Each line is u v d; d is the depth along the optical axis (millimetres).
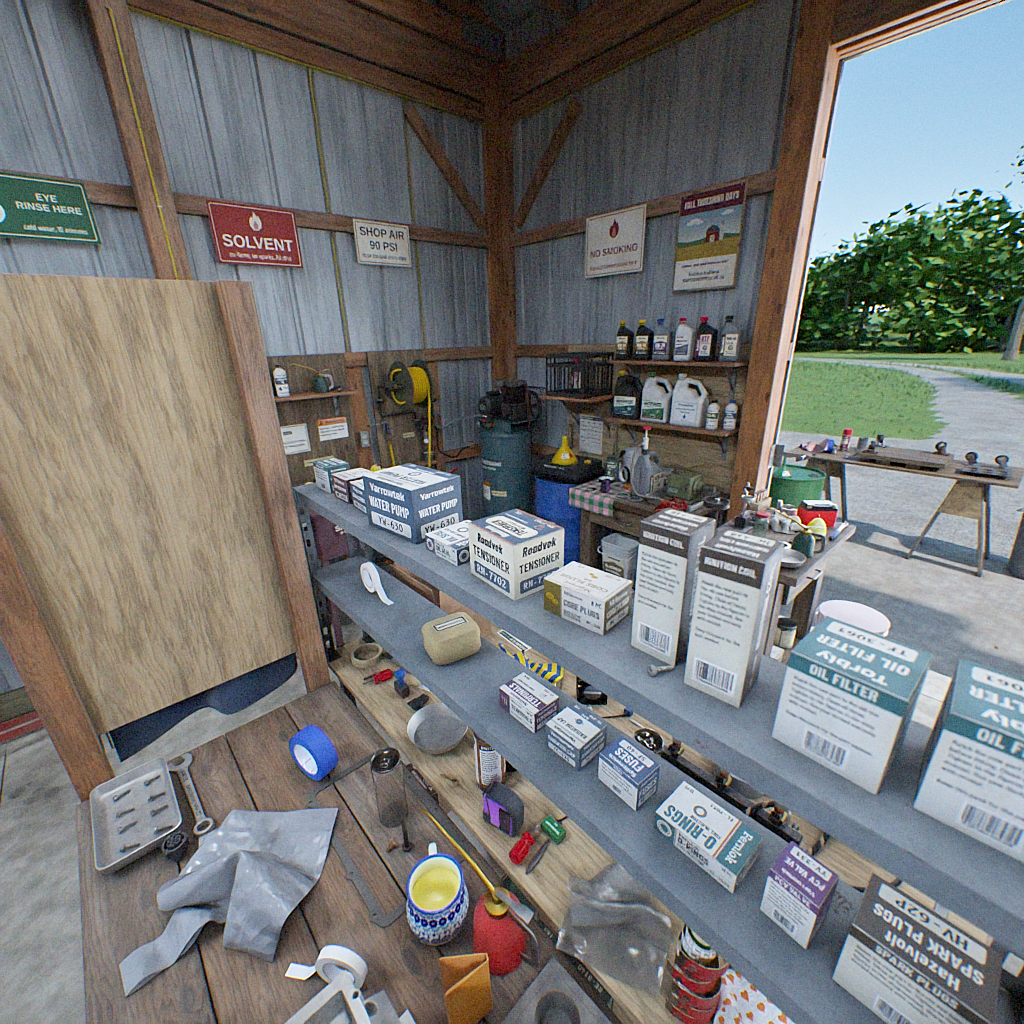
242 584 1227
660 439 3184
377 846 962
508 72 3343
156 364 1000
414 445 3694
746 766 451
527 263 3708
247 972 776
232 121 2528
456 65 3200
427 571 835
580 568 702
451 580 786
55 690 993
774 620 2131
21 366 872
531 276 3716
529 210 3554
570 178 3240
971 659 2736
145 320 971
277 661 1435
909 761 438
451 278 3633
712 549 476
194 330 1029
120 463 1001
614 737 800
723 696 514
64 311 891
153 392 1009
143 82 2150
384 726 1232
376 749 1189
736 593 471
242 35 2439
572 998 710
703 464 3004
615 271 3126
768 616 509
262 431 1134
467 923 831
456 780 1076
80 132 2180
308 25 2611
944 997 418
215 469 1121
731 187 2502
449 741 1161
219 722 2446
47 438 918
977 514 3515
